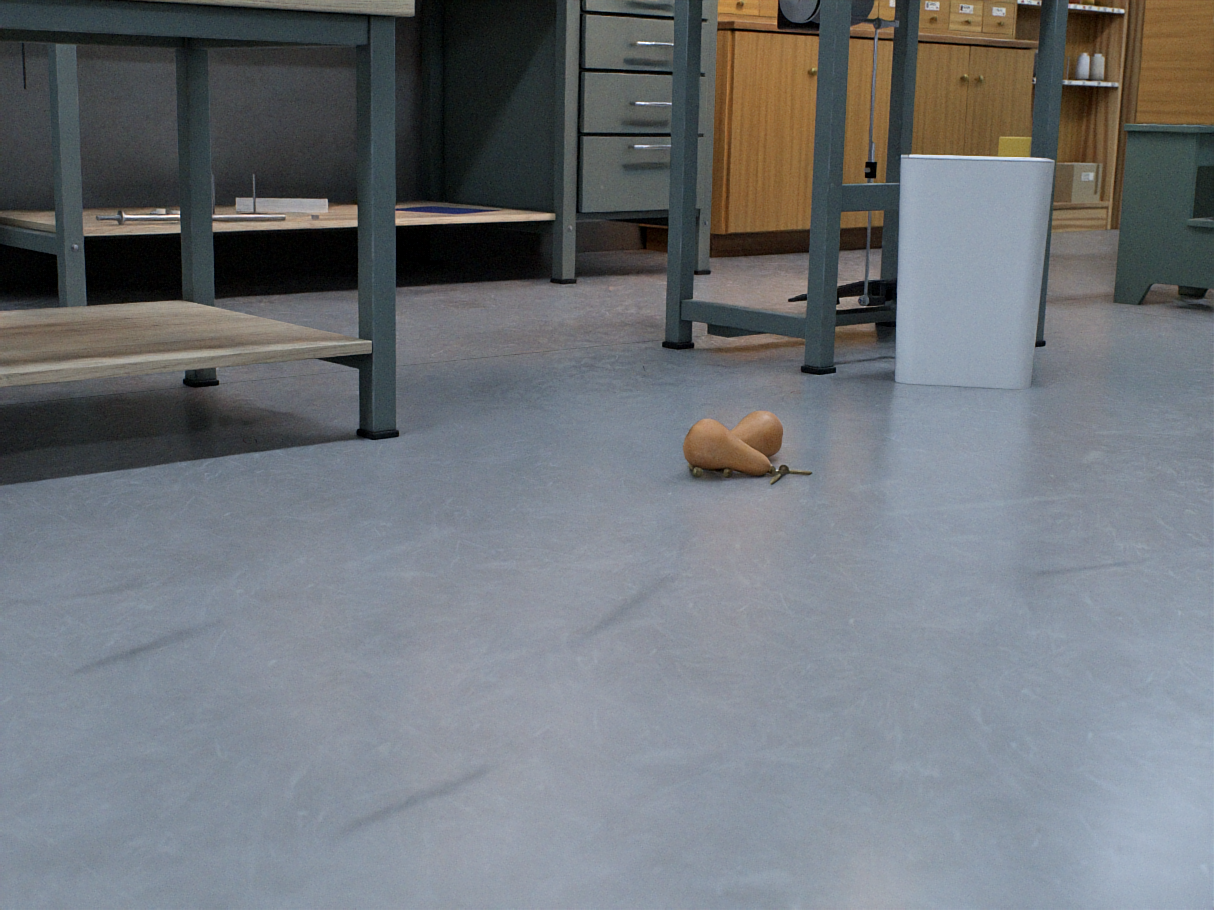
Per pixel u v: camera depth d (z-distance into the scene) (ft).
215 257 15.280
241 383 9.336
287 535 6.110
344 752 4.090
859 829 3.717
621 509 6.617
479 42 15.624
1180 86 15.981
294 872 3.450
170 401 8.737
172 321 8.281
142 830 3.631
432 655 4.821
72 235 11.866
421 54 16.360
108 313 8.529
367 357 7.824
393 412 7.913
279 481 6.968
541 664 4.765
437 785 3.905
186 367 7.172
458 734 4.223
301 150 15.673
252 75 15.216
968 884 3.464
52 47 11.605
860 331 12.134
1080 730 4.347
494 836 3.640
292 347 7.505
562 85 14.560
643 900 3.362
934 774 4.036
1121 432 8.470
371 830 3.656
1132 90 23.419
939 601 5.467
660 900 3.364
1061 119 23.362
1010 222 9.520
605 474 7.239
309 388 9.224
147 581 5.492
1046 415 8.903
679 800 3.851
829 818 3.772
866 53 18.513
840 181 9.934
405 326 11.852
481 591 5.464
